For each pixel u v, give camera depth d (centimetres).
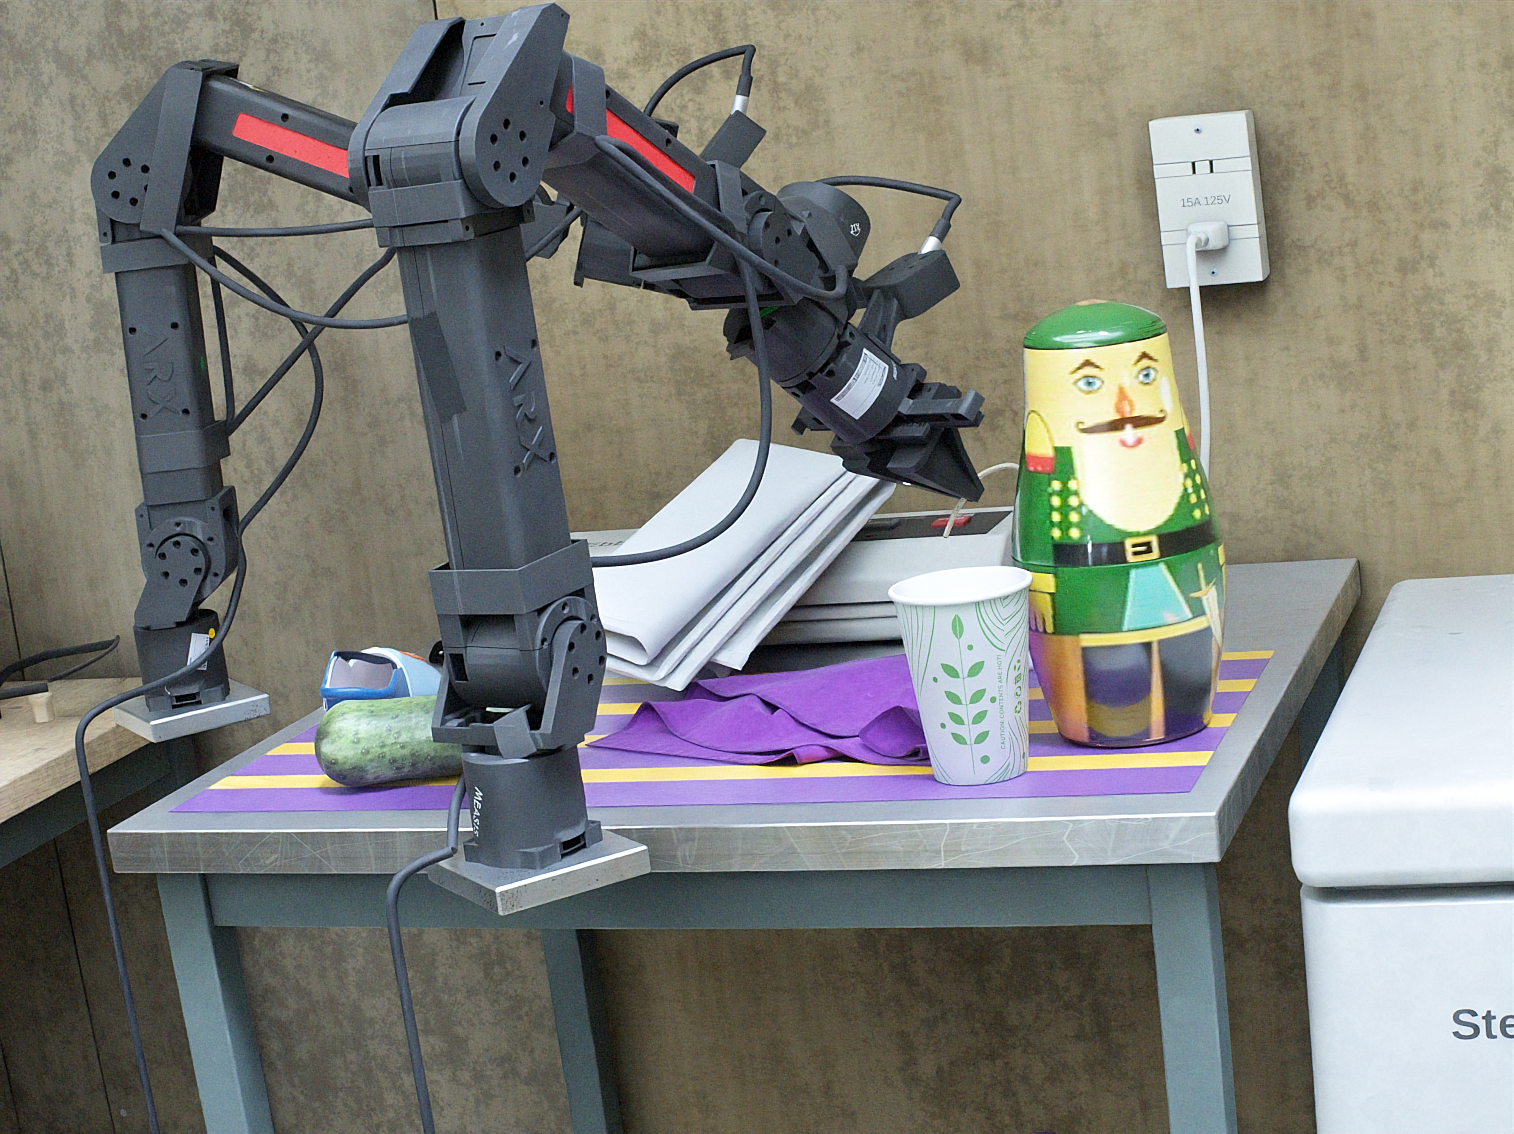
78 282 227.0
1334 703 194.0
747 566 183.8
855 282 182.0
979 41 198.0
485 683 142.8
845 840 148.5
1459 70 187.3
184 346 184.1
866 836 148.1
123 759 220.8
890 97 201.1
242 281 221.8
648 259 157.2
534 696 141.6
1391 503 195.4
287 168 181.8
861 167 202.9
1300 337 195.0
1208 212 191.6
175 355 184.1
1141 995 209.7
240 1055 168.9
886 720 160.0
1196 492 153.3
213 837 162.0
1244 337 196.4
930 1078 217.0
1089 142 197.0
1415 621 175.7
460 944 228.5
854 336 165.1
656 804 156.0
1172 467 152.2
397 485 221.1
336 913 163.8
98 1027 243.2
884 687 168.2
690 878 155.5
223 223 221.3
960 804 148.9
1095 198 197.7
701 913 155.7
